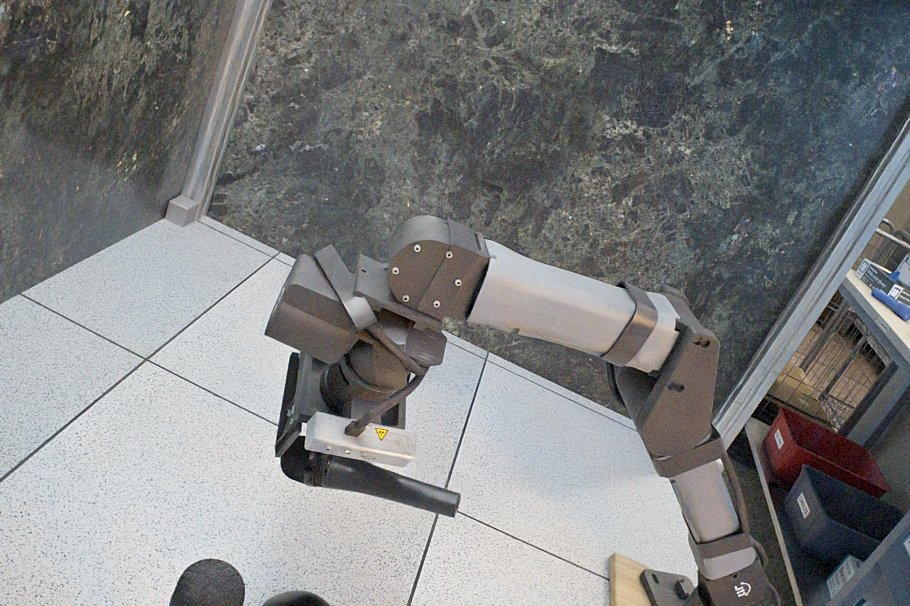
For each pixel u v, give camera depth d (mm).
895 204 5563
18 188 790
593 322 589
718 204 1133
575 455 1116
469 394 1141
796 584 2013
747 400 1212
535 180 1167
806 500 2254
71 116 827
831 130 1064
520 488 986
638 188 1145
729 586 756
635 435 1250
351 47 1136
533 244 1206
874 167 1070
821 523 2127
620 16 1057
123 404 805
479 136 1156
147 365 879
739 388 1208
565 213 1179
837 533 2123
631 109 1103
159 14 907
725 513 705
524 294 572
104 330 899
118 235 1079
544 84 1111
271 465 826
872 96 1036
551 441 1122
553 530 937
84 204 945
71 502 663
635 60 1076
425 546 818
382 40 1125
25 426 714
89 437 741
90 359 843
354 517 811
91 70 823
